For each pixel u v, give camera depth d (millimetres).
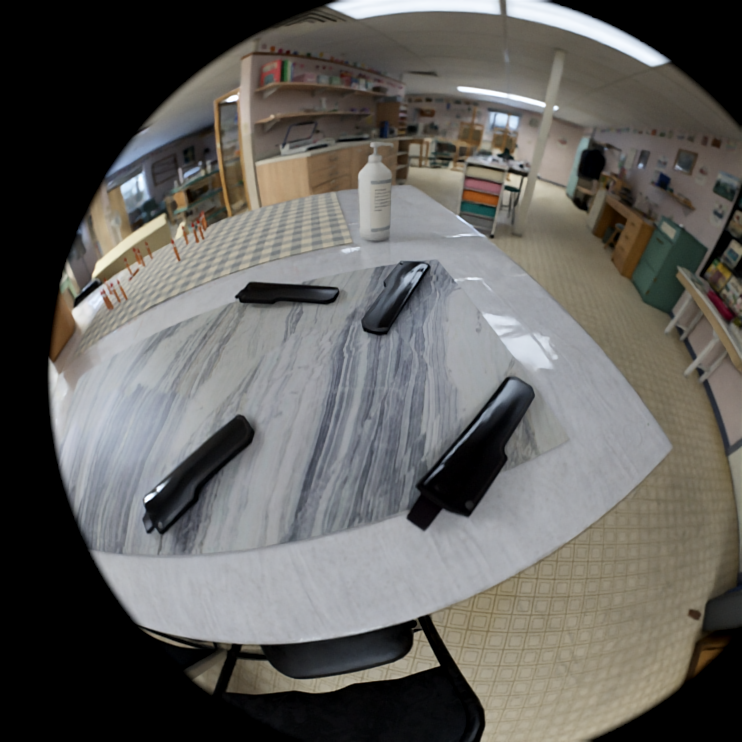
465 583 238
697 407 1453
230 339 404
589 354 484
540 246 2628
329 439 322
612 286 2337
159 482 210
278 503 260
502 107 5118
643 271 2241
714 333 1297
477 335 468
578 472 332
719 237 1286
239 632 146
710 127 759
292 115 1333
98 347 332
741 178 771
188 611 133
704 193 1390
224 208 2739
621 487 319
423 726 119
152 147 1735
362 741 86
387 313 459
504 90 3269
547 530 281
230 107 2257
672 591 686
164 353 362
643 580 757
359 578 228
